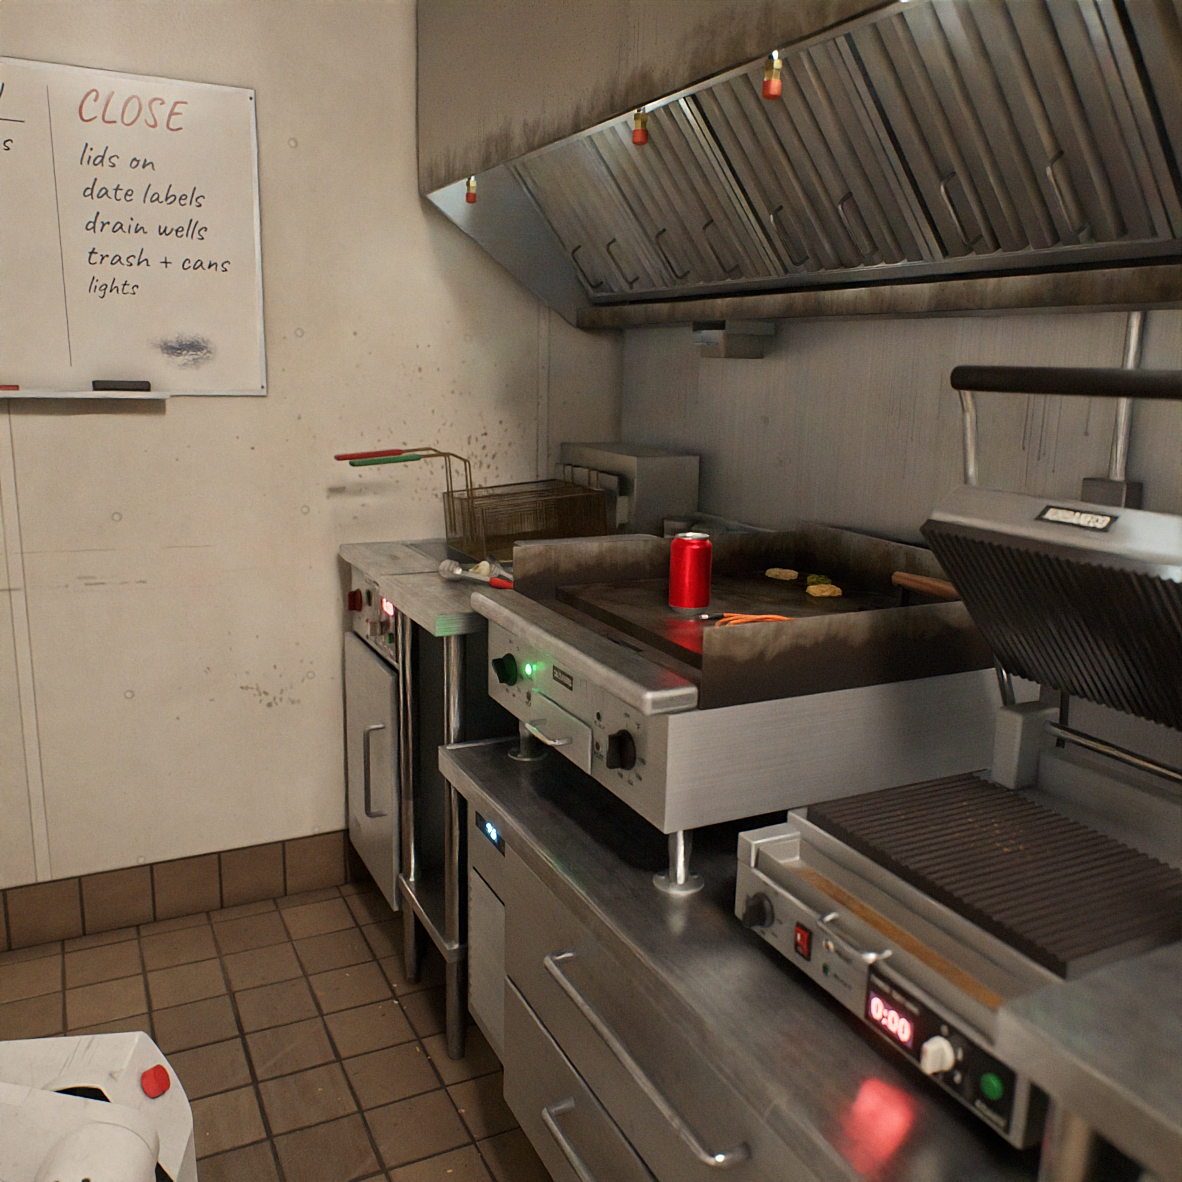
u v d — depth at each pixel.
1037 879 1.088
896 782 1.482
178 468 2.356
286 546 2.497
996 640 1.320
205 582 2.430
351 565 2.522
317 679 2.594
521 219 2.560
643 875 1.421
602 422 2.807
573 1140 1.468
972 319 1.724
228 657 2.487
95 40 2.129
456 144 2.211
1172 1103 0.643
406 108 2.425
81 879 2.428
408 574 2.160
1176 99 1.162
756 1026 1.102
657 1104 1.125
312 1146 1.823
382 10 2.361
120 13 2.139
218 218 2.285
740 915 1.267
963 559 1.231
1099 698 1.237
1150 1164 0.641
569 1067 1.463
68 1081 1.376
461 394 2.617
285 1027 2.144
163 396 2.239
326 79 2.337
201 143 2.242
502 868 1.774
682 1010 1.145
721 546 2.004
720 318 2.102
